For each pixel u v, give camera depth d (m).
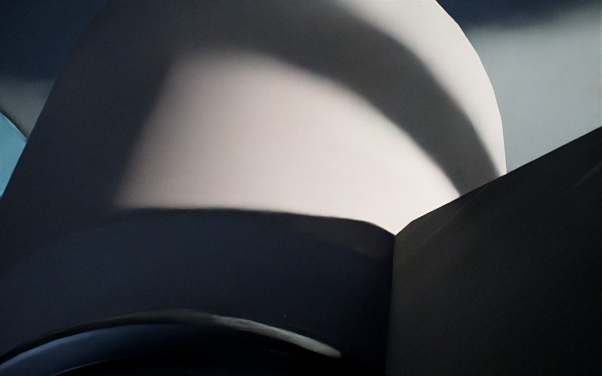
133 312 0.084
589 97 0.312
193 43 0.119
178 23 0.126
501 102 0.319
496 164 0.135
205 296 0.084
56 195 0.095
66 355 0.076
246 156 0.095
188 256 0.085
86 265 0.085
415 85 0.124
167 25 0.127
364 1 0.138
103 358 0.076
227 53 0.115
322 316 0.085
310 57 0.117
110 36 0.134
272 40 0.119
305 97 0.108
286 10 0.128
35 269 0.086
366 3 0.138
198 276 0.084
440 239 0.067
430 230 0.075
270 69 0.112
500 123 0.160
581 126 0.315
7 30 0.351
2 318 0.086
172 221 0.085
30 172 0.107
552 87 0.314
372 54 0.124
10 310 0.086
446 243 0.063
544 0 0.307
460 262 0.054
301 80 0.111
